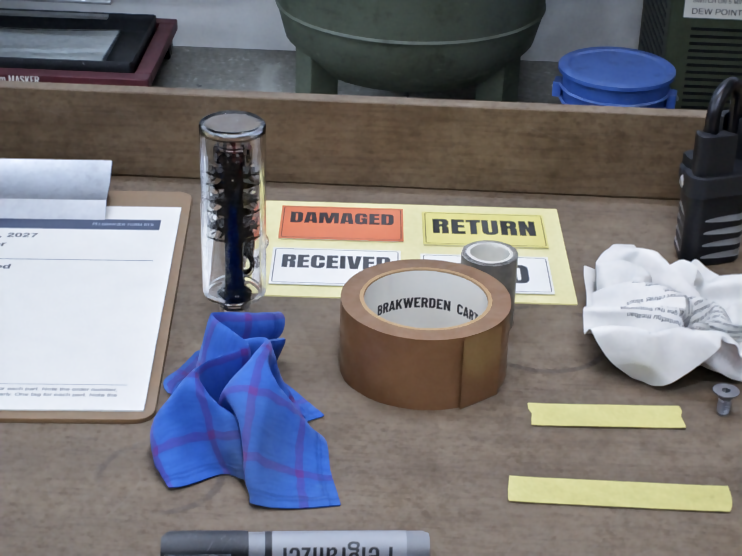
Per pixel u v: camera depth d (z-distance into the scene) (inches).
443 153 47.87
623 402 37.94
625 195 48.25
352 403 37.56
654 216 47.21
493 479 34.96
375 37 132.60
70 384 37.59
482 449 35.99
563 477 35.11
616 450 36.11
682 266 43.45
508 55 137.33
